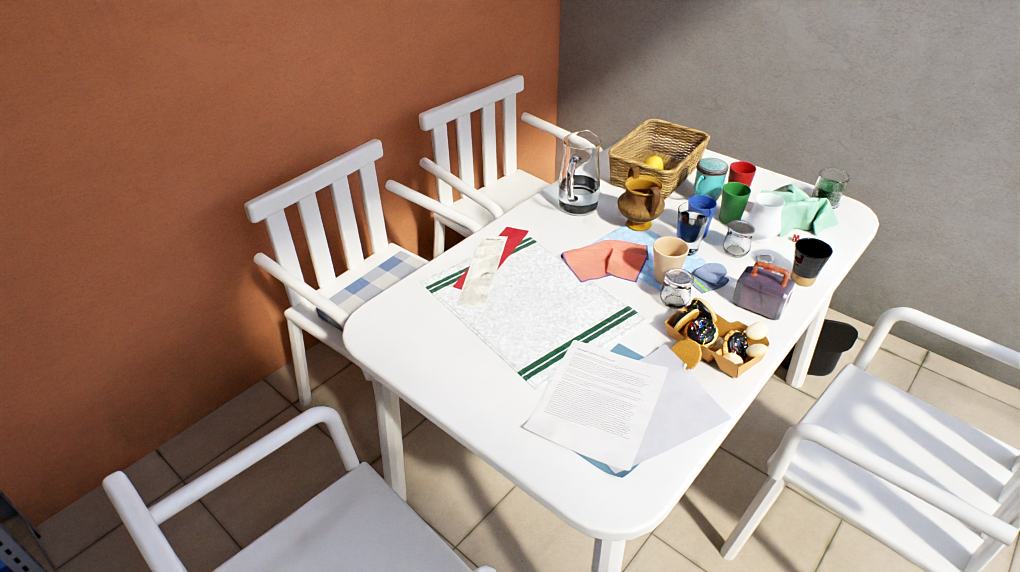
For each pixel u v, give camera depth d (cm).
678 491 114.3
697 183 177.8
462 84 246.5
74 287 167.8
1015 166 192.6
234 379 221.5
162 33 158.5
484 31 243.6
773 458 148.0
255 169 193.8
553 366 137.1
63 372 175.0
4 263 153.2
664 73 254.9
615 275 161.0
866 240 171.9
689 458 119.4
